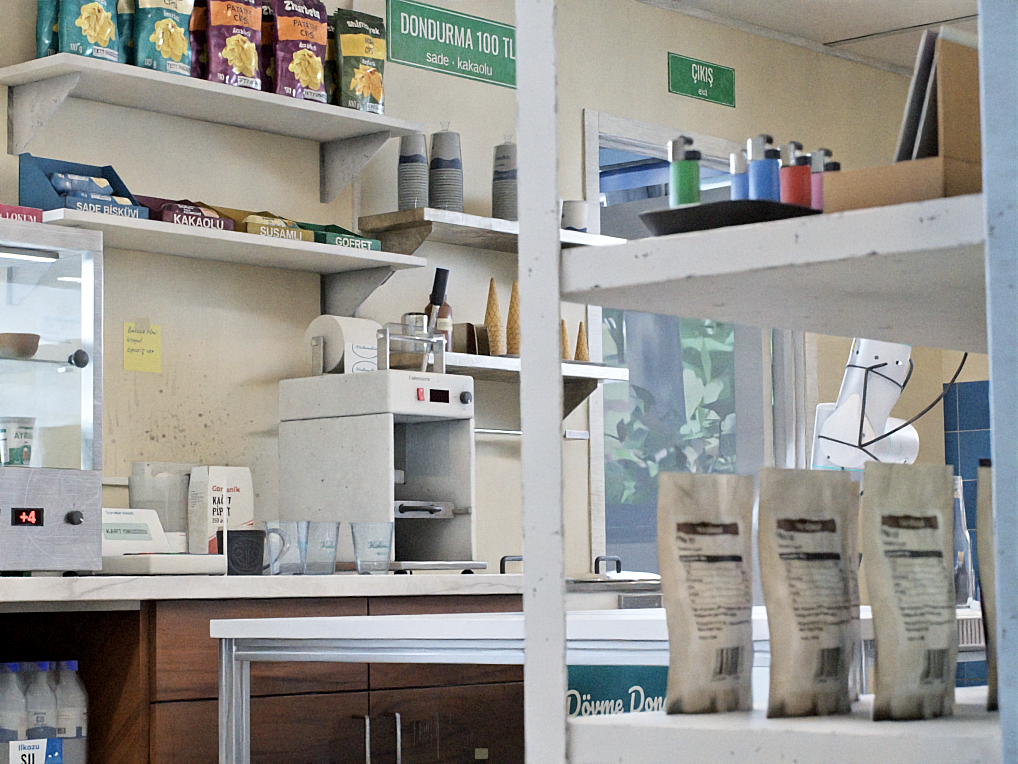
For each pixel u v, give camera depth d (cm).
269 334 528.0
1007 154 132.0
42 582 401.9
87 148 493.4
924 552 161.7
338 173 540.6
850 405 429.4
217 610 433.7
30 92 476.1
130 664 423.7
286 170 535.3
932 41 153.0
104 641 428.8
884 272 155.7
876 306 174.7
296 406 507.9
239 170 524.6
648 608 536.0
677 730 155.9
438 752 474.4
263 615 442.0
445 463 512.2
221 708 415.1
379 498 490.2
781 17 664.3
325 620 399.2
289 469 508.3
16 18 482.0
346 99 521.9
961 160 152.0
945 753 142.7
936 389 734.9
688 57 650.4
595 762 160.3
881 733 145.8
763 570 163.5
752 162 169.2
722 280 158.7
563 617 162.5
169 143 510.1
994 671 168.2
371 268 532.0
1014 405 130.8
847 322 185.1
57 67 463.0
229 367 518.6
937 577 162.0
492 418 581.3
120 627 426.1
